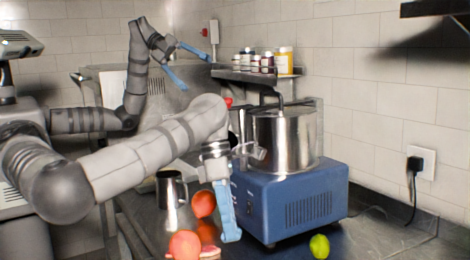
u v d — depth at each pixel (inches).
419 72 41.80
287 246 41.72
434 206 42.76
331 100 54.49
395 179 46.86
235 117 80.50
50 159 25.52
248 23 70.39
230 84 73.78
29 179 24.25
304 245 41.75
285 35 61.37
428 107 41.52
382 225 45.16
